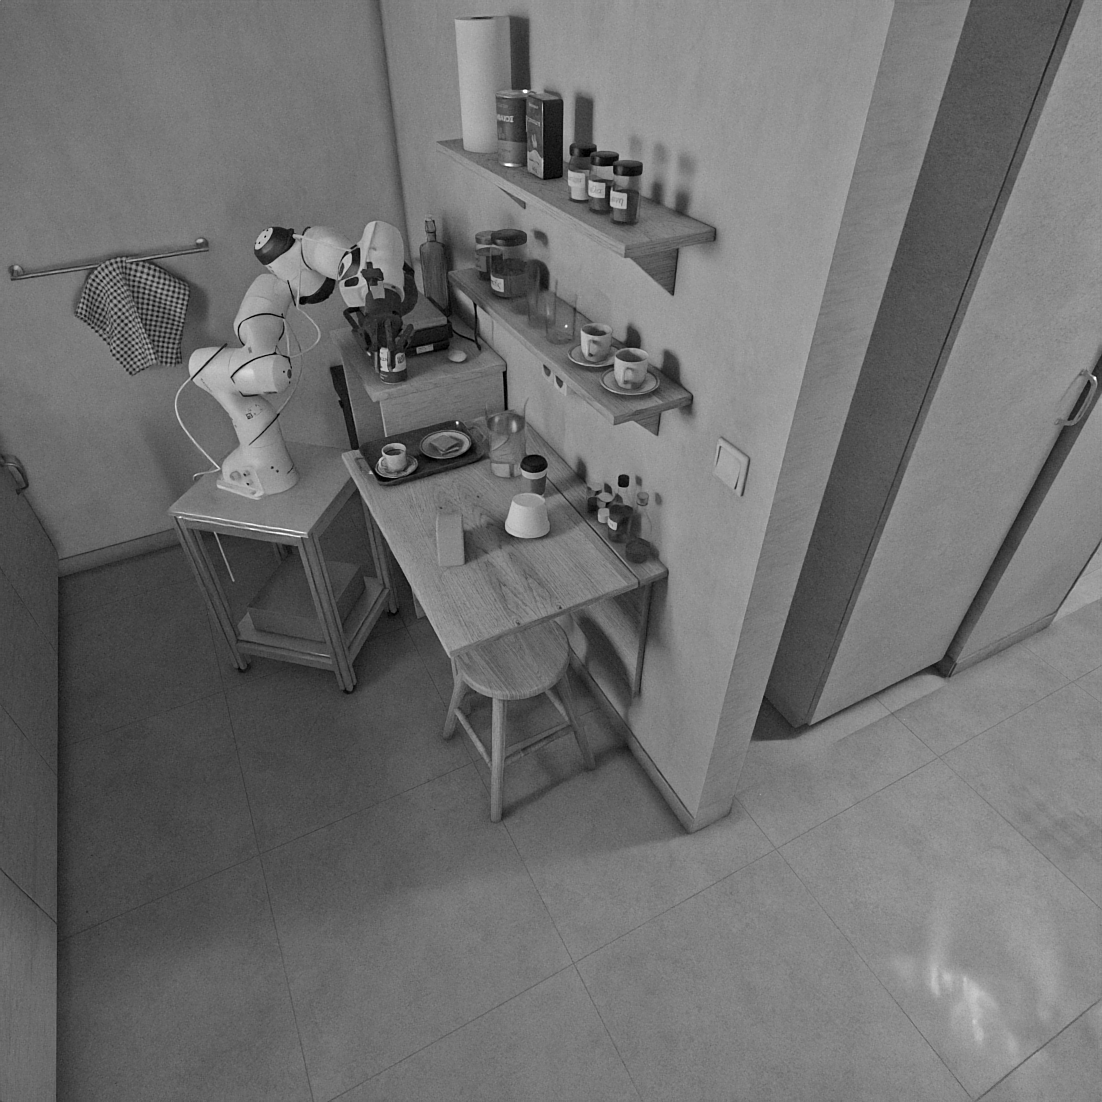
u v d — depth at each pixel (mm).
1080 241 1344
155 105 2053
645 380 1352
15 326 2203
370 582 2457
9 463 2353
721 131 1069
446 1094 1496
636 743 2061
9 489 2347
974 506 1776
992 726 2174
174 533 2822
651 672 1847
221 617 2184
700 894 1802
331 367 2675
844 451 1668
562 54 1378
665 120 1172
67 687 2313
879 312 1472
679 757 1849
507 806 1987
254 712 2233
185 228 2258
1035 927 1737
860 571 1742
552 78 1434
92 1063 1541
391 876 1842
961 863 1857
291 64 2142
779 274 1051
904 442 1512
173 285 2280
